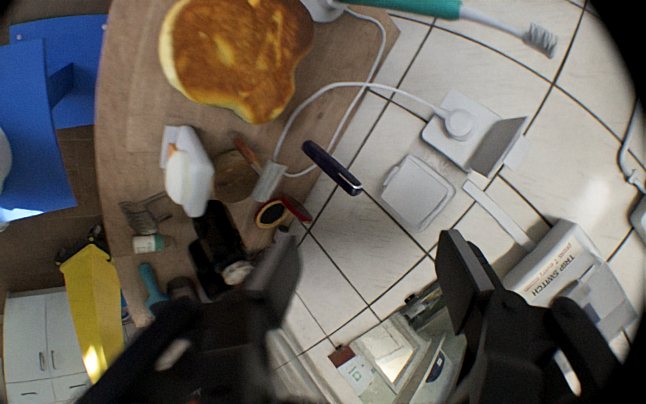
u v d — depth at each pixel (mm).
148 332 50
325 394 483
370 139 357
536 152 174
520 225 198
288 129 313
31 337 582
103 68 125
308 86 275
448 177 270
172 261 359
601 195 108
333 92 306
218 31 129
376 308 370
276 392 51
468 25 199
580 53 90
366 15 227
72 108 536
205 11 113
